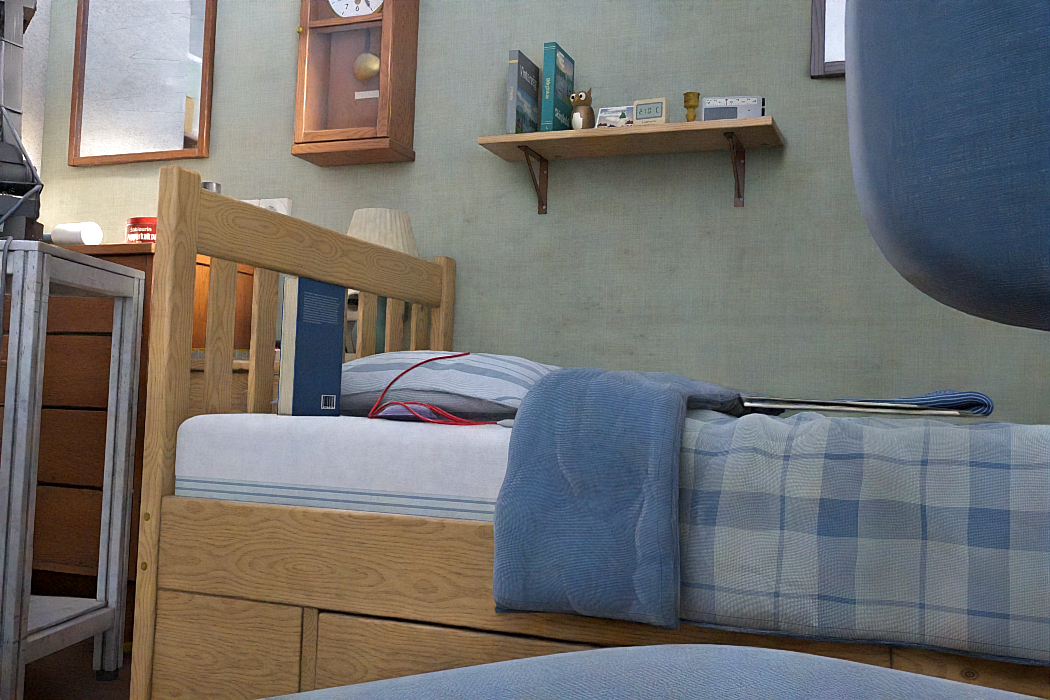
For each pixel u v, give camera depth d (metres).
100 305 2.187
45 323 1.673
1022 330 1.934
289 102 2.578
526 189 2.325
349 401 1.649
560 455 1.176
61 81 2.864
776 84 2.134
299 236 1.784
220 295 1.596
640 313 2.209
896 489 1.079
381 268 2.050
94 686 1.899
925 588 1.066
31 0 1.973
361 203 2.482
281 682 1.372
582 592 1.147
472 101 2.390
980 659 1.063
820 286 2.075
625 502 1.145
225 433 1.458
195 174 1.523
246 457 1.442
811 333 2.075
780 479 1.122
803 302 2.085
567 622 1.229
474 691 0.323
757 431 1.143
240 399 2.062
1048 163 0.424
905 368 2.005
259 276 1.689
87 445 2.175
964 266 0.464
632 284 2.220
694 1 2.210
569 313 2.268
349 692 0.327
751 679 0.354
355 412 1.672
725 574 1.128
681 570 1.151
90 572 2.150
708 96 2.185
